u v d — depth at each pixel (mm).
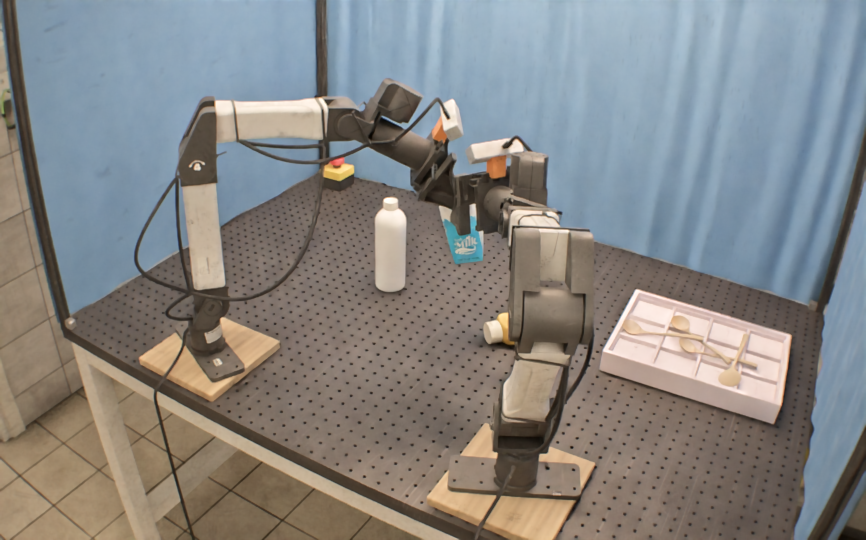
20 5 1108
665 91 1544
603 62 1585
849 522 1844
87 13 1252
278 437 1171
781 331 1473
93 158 1386
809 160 1436
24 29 1136
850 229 1788
